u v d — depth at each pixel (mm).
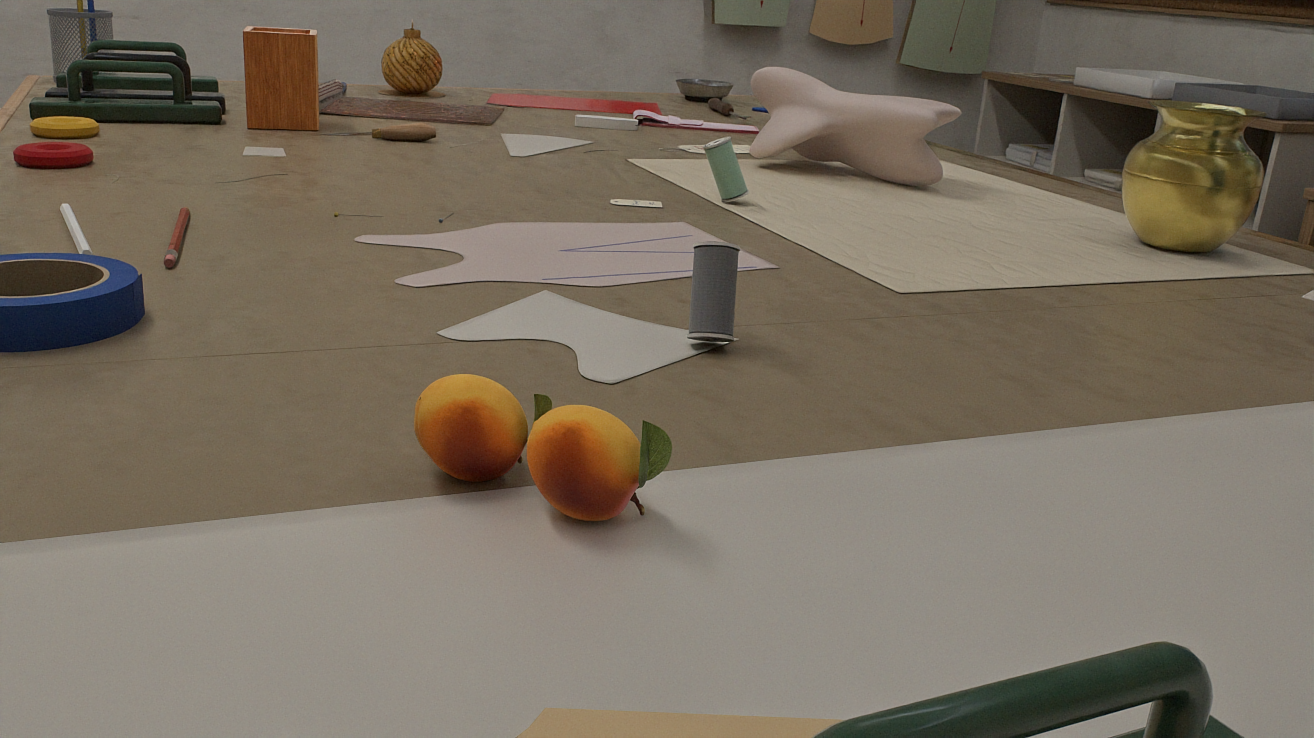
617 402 595
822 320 763
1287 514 518
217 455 501
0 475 468
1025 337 759
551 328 702
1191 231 1016
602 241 929
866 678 374
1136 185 1033
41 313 602
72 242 816
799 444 559
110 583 395
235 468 490
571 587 414
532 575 420
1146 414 634
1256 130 3069
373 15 3044
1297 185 2695
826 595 422
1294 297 918
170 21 2867
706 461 531
